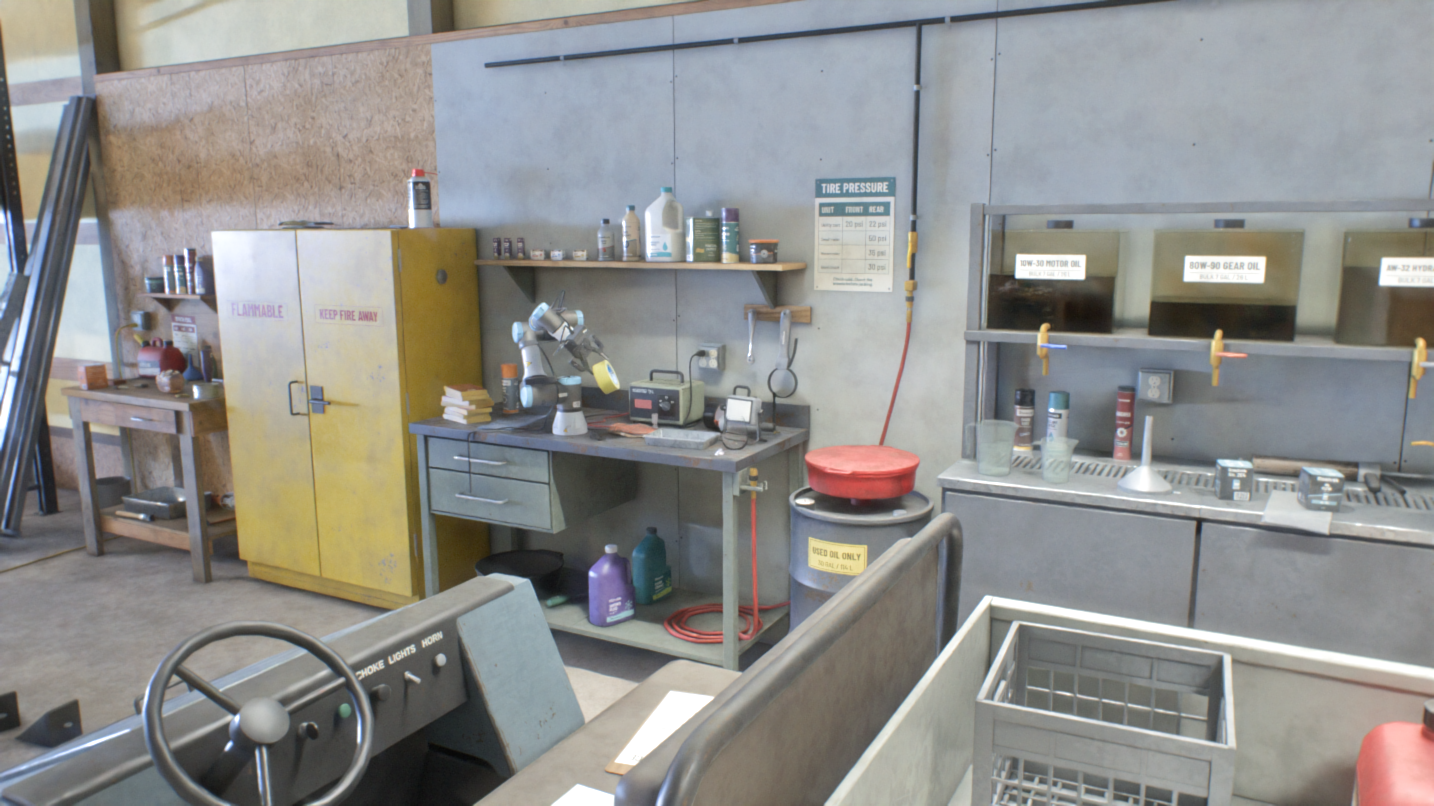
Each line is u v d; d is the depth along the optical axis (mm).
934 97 3472
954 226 3507
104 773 1557
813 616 1453
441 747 2413
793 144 3739
